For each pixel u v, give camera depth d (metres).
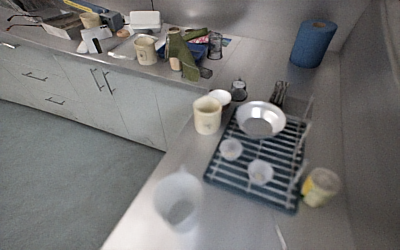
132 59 1.237
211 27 1.513
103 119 1.789
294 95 1.022
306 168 0.739
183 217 0.621
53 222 1.492
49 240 1.426
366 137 0.661
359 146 0.684
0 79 1.927
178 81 1.102
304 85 1.079
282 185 0.689
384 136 0.582
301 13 1.255
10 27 1.386
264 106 0.856
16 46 1.481
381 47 0.799
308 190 0.616
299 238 0.587
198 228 0.600
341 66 1.174
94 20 1.370
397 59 0.706
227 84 1.084
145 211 0.633
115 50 1.312
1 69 1.802
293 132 0.817
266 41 1.424
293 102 0.982
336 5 1.184
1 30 1.390
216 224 0.608
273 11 1.300
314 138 0.835
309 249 0.571
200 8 1.454
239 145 0.723
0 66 1.773
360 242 0.567
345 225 0.615
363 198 0.589
